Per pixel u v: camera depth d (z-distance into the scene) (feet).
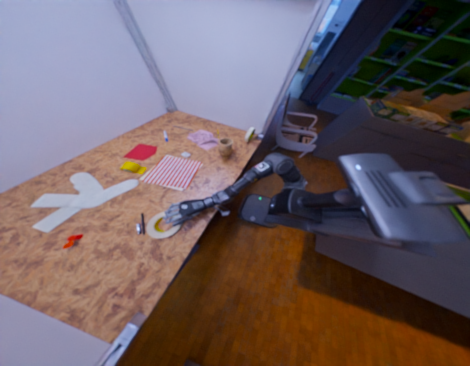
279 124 4.467
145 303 1.055
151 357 2.224
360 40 7.029
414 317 3.086
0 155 1.275
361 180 0.647
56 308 0.974
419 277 1.760
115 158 1.887
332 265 3.523
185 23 1.435
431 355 2.733
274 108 1.997
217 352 2.357
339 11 13.603
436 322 3.088
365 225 0.994
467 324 3.152
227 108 2.402
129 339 0.875
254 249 3.486
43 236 1.223
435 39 5.708
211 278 2.985
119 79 1.793
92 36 1.397
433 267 1.700
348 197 0.843
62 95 1.423
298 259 3.492
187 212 1.193
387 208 0.538
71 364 0.761
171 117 2.735
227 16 1.276
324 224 1.389
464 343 2.928
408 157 4.687
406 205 0.518
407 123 3.753
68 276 1.086
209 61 1.728
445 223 0.455
